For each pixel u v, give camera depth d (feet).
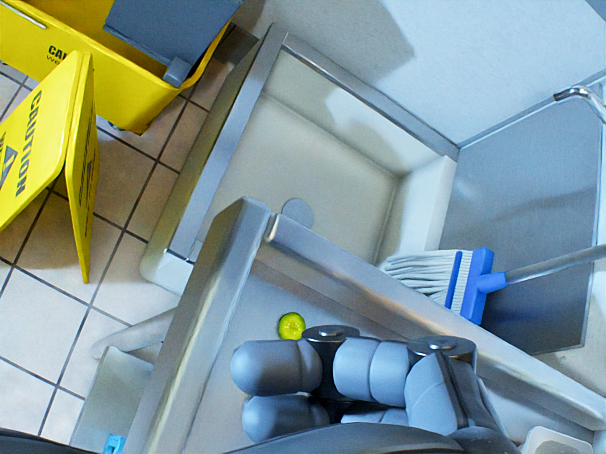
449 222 5.367
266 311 2.170
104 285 4.689
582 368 3.429
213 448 1.946
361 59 5.261
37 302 4.381
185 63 3.958
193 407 1.770
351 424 0.216
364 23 4.869
